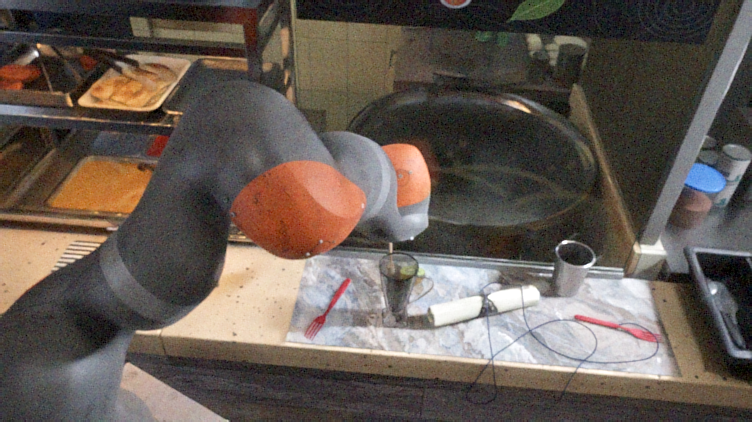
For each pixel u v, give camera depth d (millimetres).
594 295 1399
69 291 733
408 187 973
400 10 1063
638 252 1428
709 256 1393
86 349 749
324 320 1307
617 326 1315
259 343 1267
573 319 1341
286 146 613
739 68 2015
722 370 1250
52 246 1474
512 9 1045
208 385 1637
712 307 1251
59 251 1461
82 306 738
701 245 1521
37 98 1332
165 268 665
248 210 610
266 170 602
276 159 604
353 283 1405
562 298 1389
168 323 716
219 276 721
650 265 1451
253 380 1603
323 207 615
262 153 606
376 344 1270
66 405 718
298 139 625
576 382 1259
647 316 1355
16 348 720
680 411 1529
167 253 664
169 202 660
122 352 814
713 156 1704
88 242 1486
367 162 779
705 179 1507
